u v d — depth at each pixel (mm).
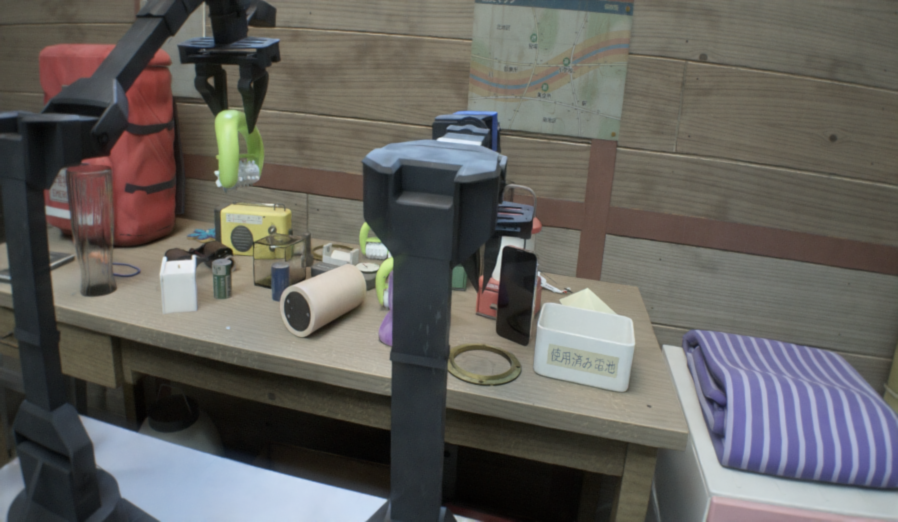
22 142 451
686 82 1175
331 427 1544
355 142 1351
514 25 1214
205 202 1471
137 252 1197
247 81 731
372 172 371
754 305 1246
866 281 1182
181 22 624
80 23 1440
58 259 1069
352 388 819
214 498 713
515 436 821
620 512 809
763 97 1149
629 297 1207
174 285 920
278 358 833
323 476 1343
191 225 1430
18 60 1503
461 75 1265
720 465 859
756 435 828
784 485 815
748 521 780
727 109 1169
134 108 1147
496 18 1218
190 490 720
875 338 1203
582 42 1194
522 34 1215
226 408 1605
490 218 369
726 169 1195
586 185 1261
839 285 1197
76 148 482
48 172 474
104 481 592
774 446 818
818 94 1123
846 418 828
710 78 1163
